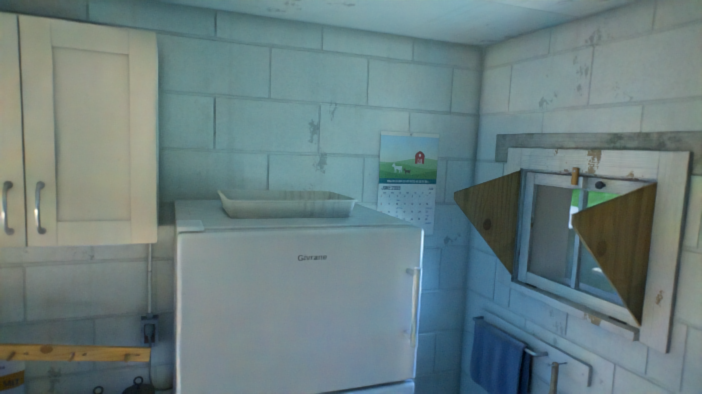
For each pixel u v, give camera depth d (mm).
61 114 1327
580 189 1636
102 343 1708
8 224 1307
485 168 2108
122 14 1608
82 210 1373
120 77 1367
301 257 1229
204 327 1162
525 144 1868
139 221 1423
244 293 1187
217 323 1172
